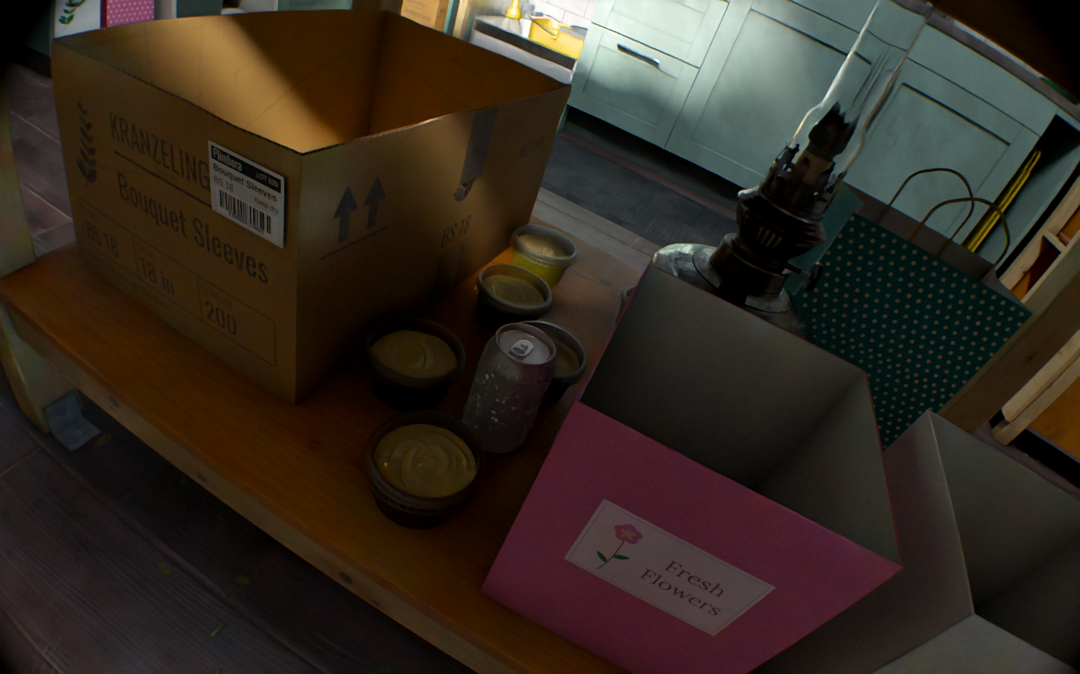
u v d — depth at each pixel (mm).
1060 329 636
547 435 558
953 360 606
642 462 281
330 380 523
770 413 452
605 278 848
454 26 2187
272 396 487
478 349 626
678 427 495
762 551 284
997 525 411
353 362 548
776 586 295
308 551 451
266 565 611
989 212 1787
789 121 1834
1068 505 375
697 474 272
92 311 487
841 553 266
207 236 413
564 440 292
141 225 445
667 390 477
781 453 469
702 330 434
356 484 449
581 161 1981
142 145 390
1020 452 1429
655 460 277
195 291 459
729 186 2079
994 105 1530
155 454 662
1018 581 425
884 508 296
